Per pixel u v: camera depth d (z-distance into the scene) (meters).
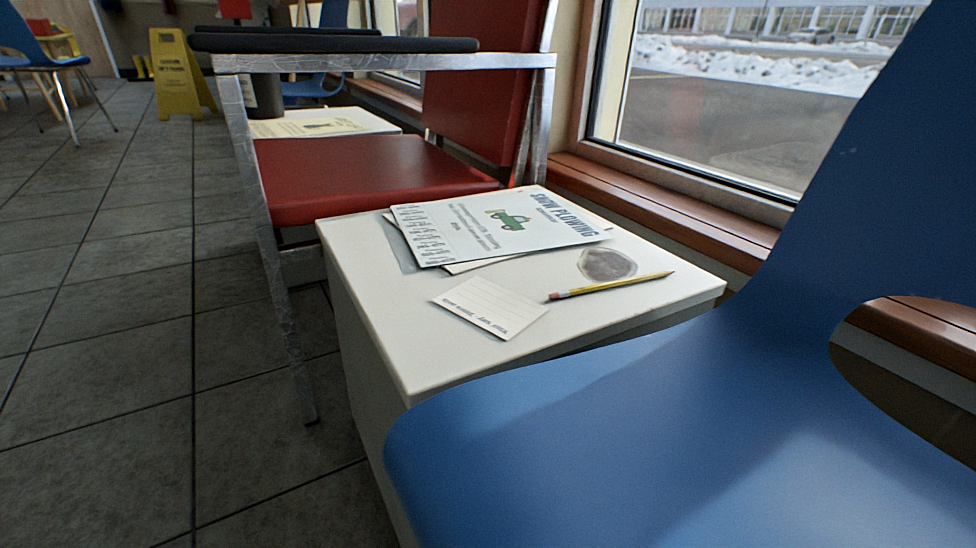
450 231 0.628
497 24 0.813
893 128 0.359
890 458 0.330
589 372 0.369
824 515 0.291
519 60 0.720
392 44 0.608
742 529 0.274
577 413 0.333
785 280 0.431
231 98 0.554
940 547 0.277
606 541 0.255
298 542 0.658
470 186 0.820
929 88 0.342
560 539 0.253
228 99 0.553
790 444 0.340
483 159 1.256
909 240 0.361
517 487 0.277
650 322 0.498
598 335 0.452
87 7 4.793
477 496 0.272
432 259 0.550
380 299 0.479
